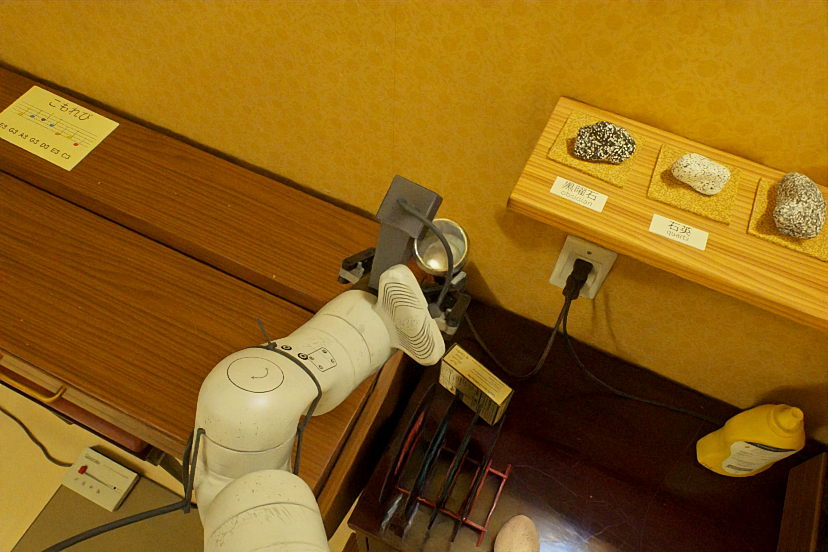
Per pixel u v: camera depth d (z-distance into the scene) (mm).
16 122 1101
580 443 966
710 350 935
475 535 892
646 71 633
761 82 591
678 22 581
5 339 942
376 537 886
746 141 645
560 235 883
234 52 887
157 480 1632
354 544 1537
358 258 675
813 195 579
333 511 903
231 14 831
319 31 785
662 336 960
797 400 936
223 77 941
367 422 915
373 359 546
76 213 1064
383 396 930
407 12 705
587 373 968
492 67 712
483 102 758
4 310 966
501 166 829
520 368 1026
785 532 878
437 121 816
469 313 1075
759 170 649
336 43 789
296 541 352
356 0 723
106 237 1041
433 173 900
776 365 895
